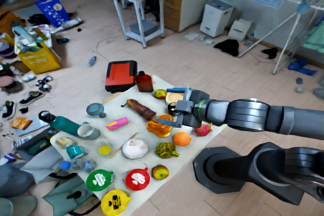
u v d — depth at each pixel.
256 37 2.295
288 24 1.919
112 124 0.818
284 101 1.768
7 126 1.623
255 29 2.217
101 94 1.835
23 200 1.157
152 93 0.990
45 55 1.796
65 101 1.786
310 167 0.437
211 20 2.158
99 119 0.895
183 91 0.420
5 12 2.284
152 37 2.213
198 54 2.197
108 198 0.600
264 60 2.128
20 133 1.564
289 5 1.776
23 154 1.363
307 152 0.463
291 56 2.105
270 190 0.605
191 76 1.975
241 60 2.129
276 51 2.157
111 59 2.155
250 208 1.231
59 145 0.742
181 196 1.277
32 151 1.413
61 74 2.013
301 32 1.897
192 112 0.364
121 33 2.480
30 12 2.840
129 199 0.598
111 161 0.770
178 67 2.061
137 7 1.679
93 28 2.563
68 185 1.195
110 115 0.908
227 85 1.895
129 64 1.431
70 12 2.841
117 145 0.813
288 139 1.529
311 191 0.582
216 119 0.321
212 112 0.324
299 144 1.502
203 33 2.465
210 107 0.327
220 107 0.321
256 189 1.301
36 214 1.220
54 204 1.043
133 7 2.923
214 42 2.337
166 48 2.270
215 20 2.111
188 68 2.050
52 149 1.280
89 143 0.820
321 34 1.395
